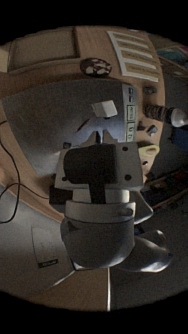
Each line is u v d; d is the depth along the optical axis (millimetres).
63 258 390
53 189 410
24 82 129
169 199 1687
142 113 286
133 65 125
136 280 558
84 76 161
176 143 1378
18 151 282
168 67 327
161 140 1560
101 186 80
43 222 497
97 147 84
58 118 198
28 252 213
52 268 226
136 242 106
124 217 76
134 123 285
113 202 85
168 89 795
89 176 81
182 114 159
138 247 92
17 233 248
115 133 264
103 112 168
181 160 2335
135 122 286
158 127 344
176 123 191
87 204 79
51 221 606
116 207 77
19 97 129
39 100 152
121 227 72
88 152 83
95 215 74
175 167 2513
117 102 196
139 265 60
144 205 379
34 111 168
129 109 235
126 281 595
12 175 342
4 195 299
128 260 73
